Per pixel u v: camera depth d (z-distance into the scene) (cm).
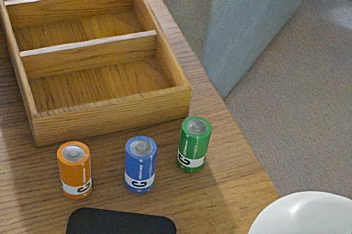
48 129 47.1
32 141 49.1
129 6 59.1
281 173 145.9
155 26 53.7
